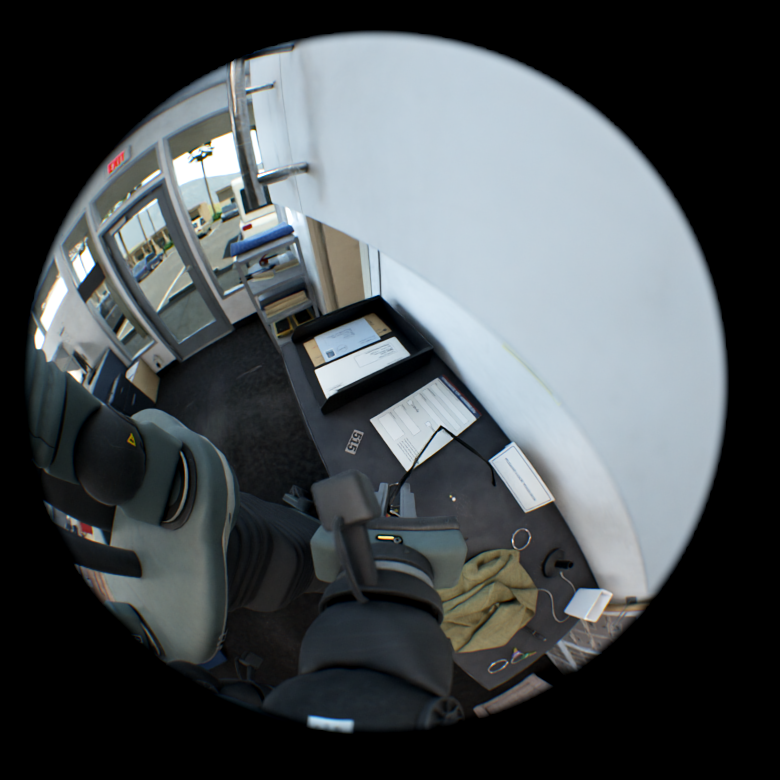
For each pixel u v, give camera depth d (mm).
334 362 561
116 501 73
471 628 189
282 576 356
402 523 148
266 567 349
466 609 203
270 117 82
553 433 297
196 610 83
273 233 1294
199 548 141
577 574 194
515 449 342
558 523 291
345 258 1393
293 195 149
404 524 146
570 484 272
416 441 435
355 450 434
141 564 90
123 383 1175
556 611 151
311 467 1370
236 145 53
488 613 195
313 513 1191
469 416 458
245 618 661
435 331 529
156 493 145
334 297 1656
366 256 642
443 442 429
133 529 121
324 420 478
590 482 224
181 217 1012
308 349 594
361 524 84
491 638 149
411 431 448
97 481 55
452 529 134
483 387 449
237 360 1988
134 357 1567
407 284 538
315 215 123
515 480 346
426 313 527
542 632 124
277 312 1724
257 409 1646
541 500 292
